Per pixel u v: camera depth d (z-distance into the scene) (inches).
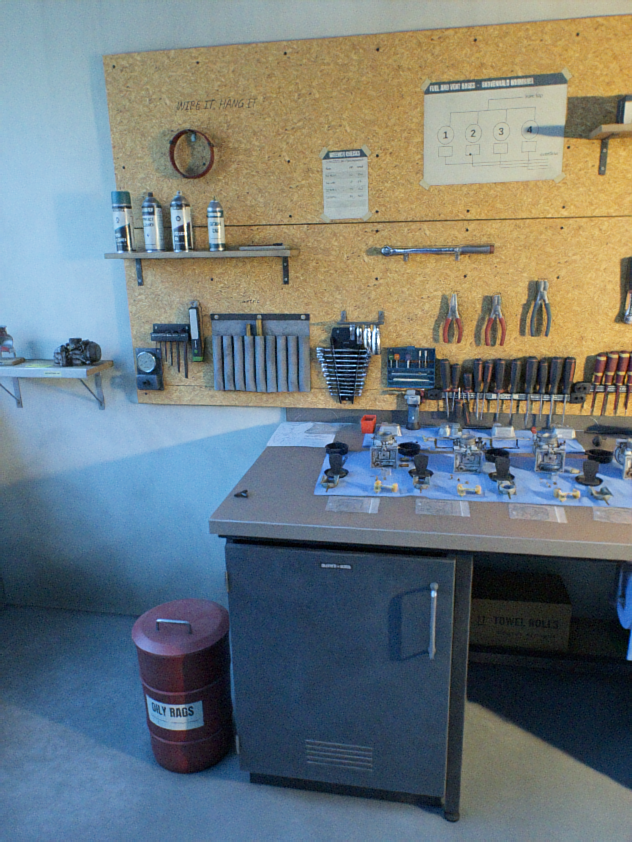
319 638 65.12
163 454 99.88
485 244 81.63
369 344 85.14
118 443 100.75
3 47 86.77
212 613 77.59
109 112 85.31
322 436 86.21
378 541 59.39
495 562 95.11
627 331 81.54
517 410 86.82
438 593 61.32
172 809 72.03
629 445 69.59
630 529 57.98
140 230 89.07
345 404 90.89
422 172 80.56
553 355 83.97
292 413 93.35
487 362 84.48
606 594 93.44
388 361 87.80
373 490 67.02
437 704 64.84
